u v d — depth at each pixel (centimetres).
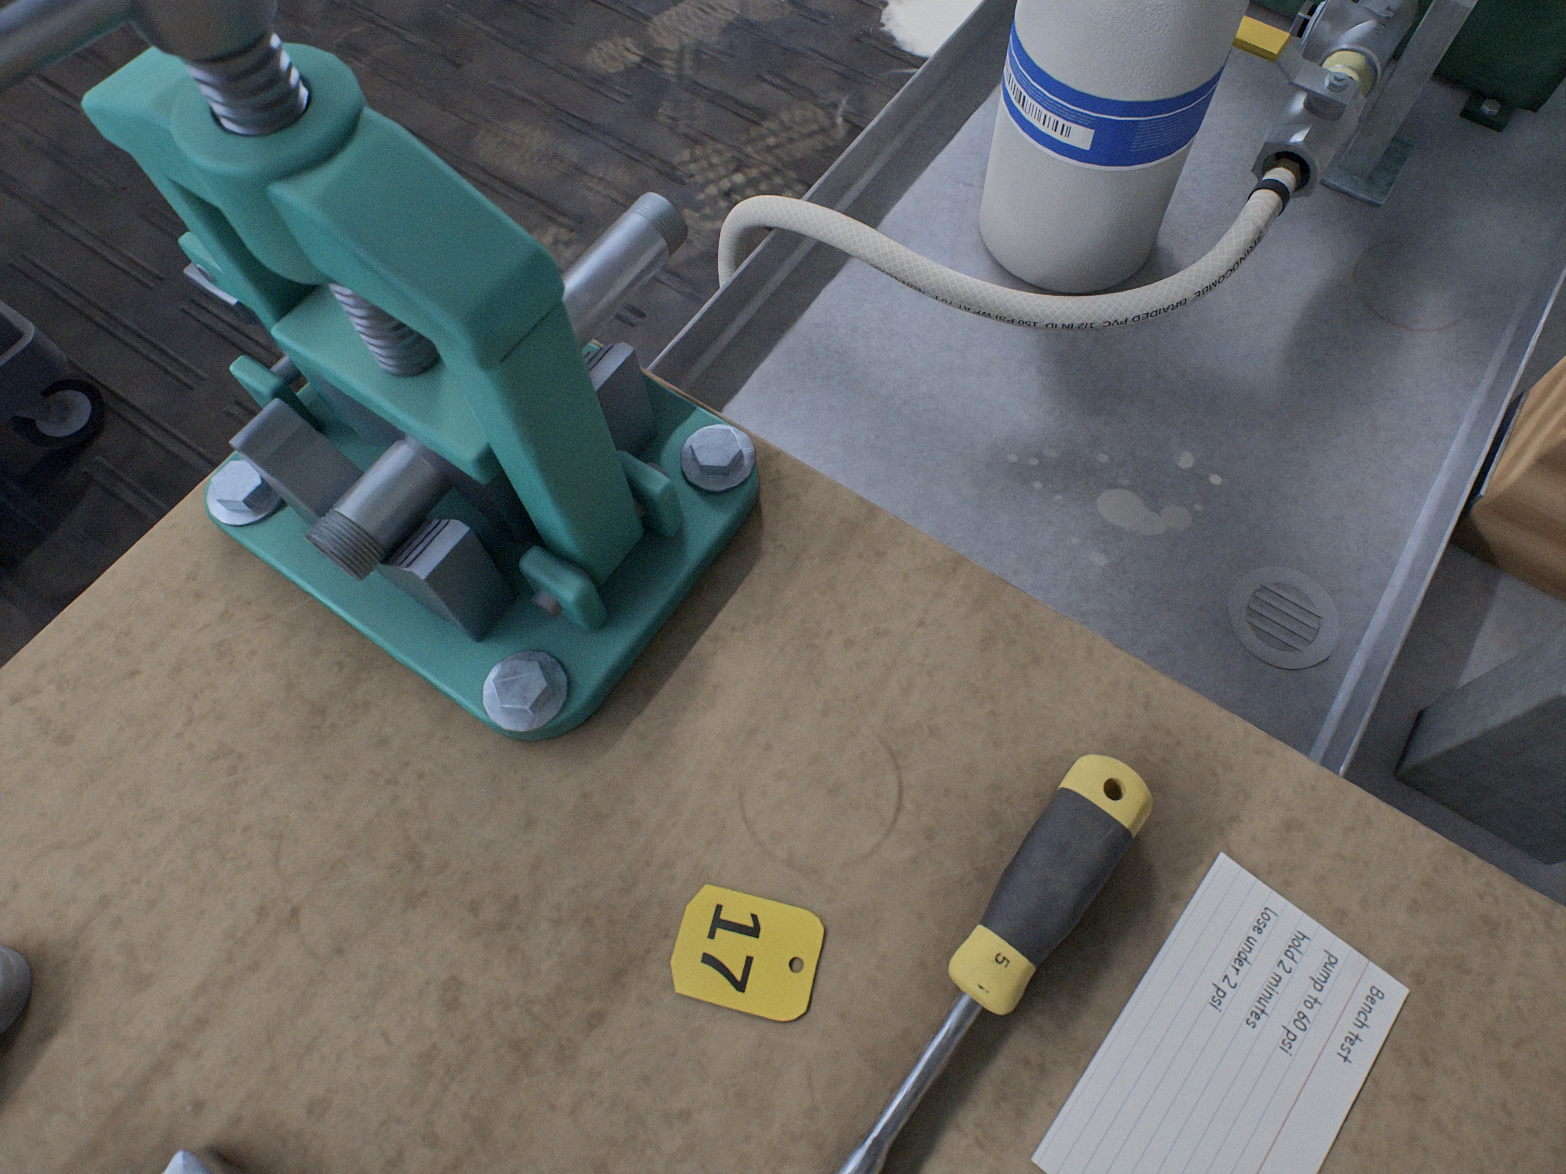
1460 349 62.1
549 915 36.7
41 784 38.7
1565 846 46.6
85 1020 35.1
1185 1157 33.3
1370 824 38.1
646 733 39.6
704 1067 34.5
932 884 37.2
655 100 182.7
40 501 146.6
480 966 35.9
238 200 25.8
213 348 158.6
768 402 60.3
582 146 177.7
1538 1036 35.0
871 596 42.2
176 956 36.0
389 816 38.2
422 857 37.5
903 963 36.0
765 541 43.3
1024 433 59.4
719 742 39.5
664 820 38.2
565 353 29.5
